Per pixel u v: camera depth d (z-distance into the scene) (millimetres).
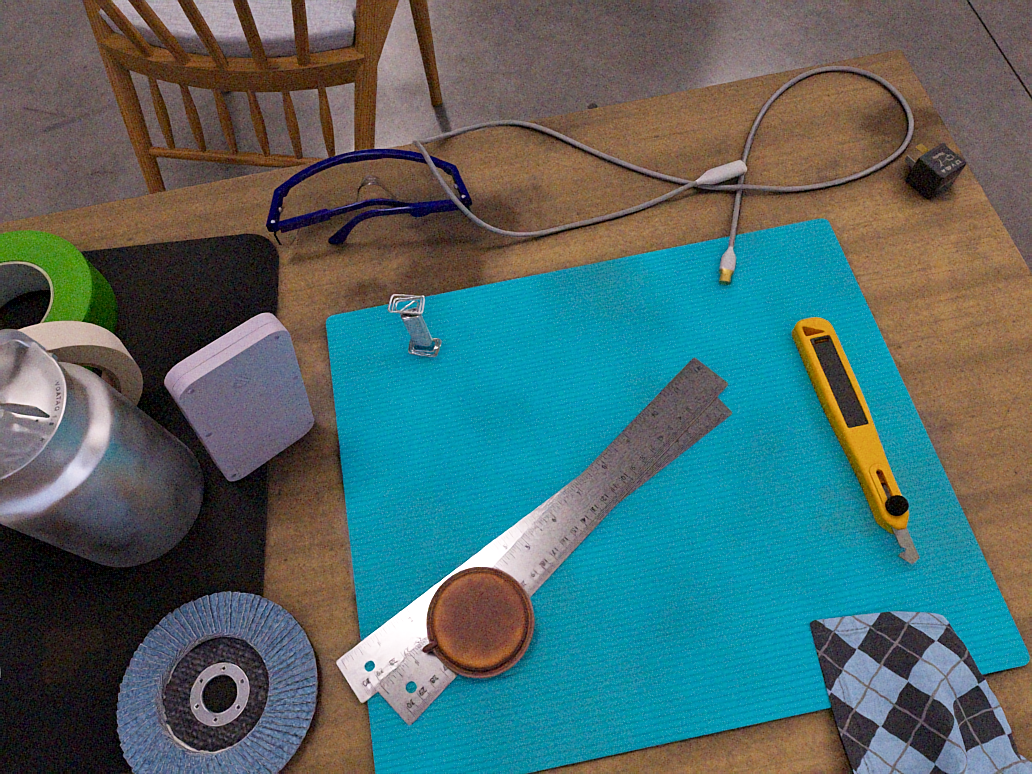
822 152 640
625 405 551
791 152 642
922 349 560
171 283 619
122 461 442
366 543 521
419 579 508
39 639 507
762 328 570
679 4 1940
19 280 608
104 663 498
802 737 459
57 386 408
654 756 460
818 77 674
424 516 526
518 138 666
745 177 634
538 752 461
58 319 565
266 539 530
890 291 581
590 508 519
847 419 523
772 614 486
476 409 557
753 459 529
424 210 595
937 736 436
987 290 577
